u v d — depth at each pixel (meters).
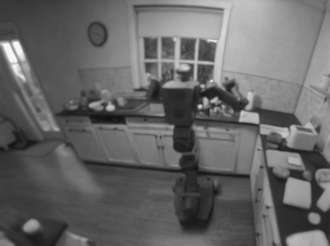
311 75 1.849
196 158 1.402
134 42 1.277
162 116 1.459
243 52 1.692
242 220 1.744
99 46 1.132
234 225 1.666
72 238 0.446
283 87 2.078
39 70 0.934
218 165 2.072
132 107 1.482
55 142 1.646
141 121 1.456
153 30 1.296
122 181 1.637
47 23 0.684
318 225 0.834
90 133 1.340
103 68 1.317
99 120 1.280
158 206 1.562
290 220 0.826
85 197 1.250
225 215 1.739
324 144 1.514
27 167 1.080
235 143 1.886
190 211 1.326
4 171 0.845
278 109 2.294
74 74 1.197
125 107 1.451
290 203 0.896
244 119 1.755
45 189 1.040
